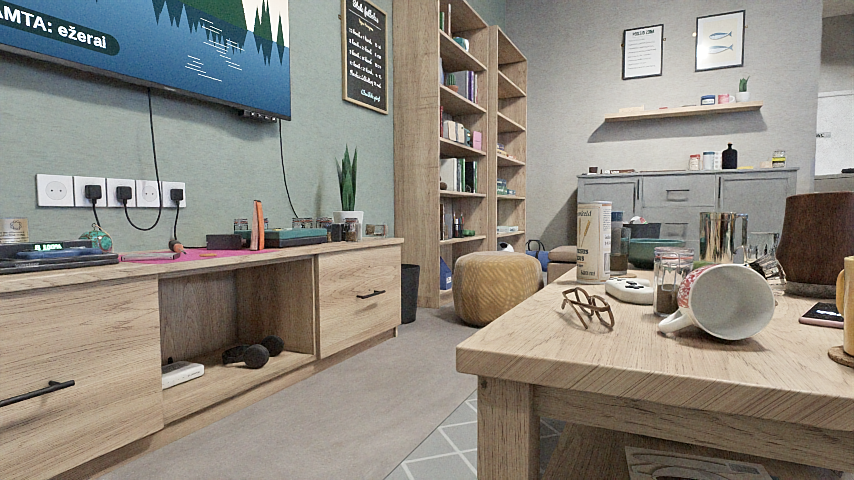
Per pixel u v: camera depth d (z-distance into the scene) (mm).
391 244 2125
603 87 4575
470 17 3362
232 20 1726
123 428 1070
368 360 1881
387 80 2811
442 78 2972
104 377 1031
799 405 400
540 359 493
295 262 1704
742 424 453
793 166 3976
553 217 4853
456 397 1503
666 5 4306
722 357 490
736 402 420
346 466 1098
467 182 3494
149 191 1531
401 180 2927
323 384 1621
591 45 4599
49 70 1283
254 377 1465
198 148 1702
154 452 1166
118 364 1057
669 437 481
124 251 1475
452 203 3741
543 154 4859
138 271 1080
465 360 529
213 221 1767
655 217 4023
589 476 787
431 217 2854
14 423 888
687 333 586
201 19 1610
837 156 6111
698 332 591
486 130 3586
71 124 1334
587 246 981
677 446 886
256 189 1952
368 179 2699
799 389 402
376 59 2716
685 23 4250
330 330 1742
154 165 1556
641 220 3103
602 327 618
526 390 522
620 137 4537
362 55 2589
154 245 1563
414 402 1465
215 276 1755
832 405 390
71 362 972
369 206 2715
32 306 909
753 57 4050
